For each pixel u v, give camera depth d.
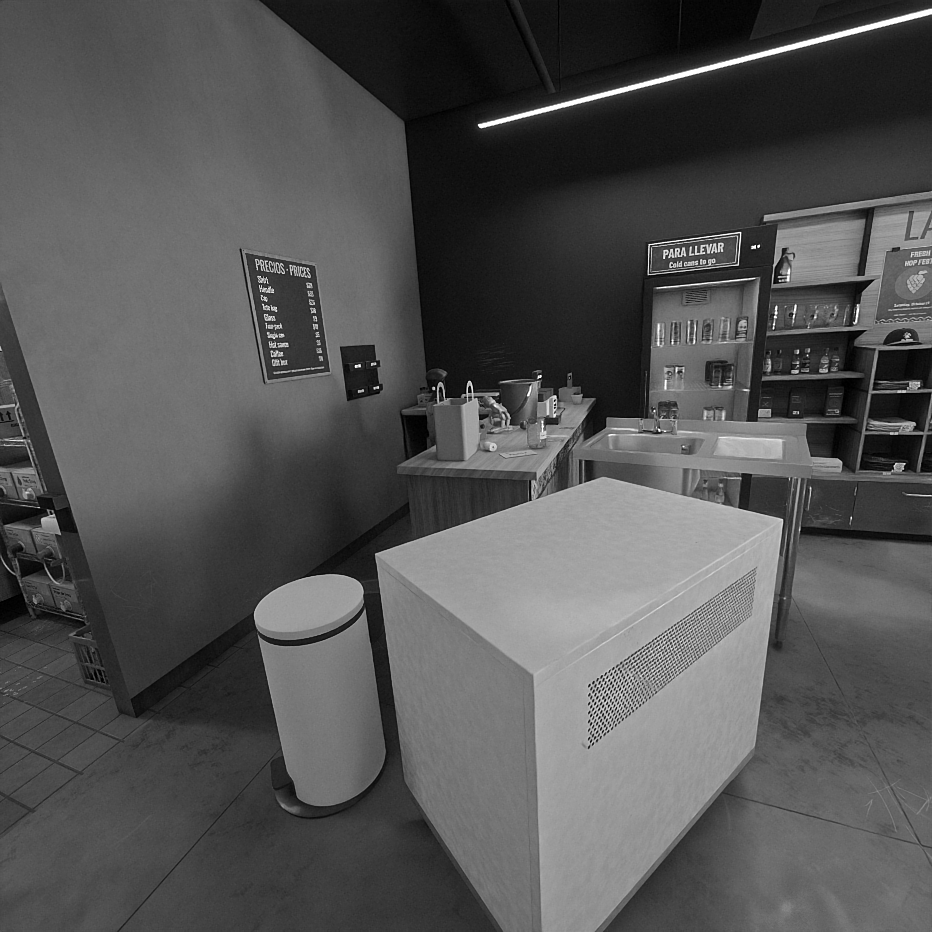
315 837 1.445
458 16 2.670
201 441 2.224
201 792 1.622
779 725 1.729
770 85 2.981
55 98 1.639
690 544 1.180
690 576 1.030
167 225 2.031
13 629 2.737
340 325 3.182
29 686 2.231
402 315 3.965
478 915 1.220
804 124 2.971
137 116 1.898
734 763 1.415
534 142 3.564
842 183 2.981
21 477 2.463
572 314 3.799
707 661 1.163
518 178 3.673
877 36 2.750
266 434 2.601
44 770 1.756
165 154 2.011
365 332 3.463
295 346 2.770
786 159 3.050
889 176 2.892
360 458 3.462
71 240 1.699
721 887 1.244
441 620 1.001
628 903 1.224
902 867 1.261
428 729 1.197
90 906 1.302
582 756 0.898
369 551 3.453
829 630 2.232
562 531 1.312
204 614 2.274
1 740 1.914
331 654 1.401
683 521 1.322
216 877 1.353
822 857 1.297
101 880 1.366
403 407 4.040
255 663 2.284
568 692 0.832
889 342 2.944
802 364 3.194
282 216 2.653
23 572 2.863
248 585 2.521
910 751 1.591
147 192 1.946
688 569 1.060
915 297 2.987
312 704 1.416
